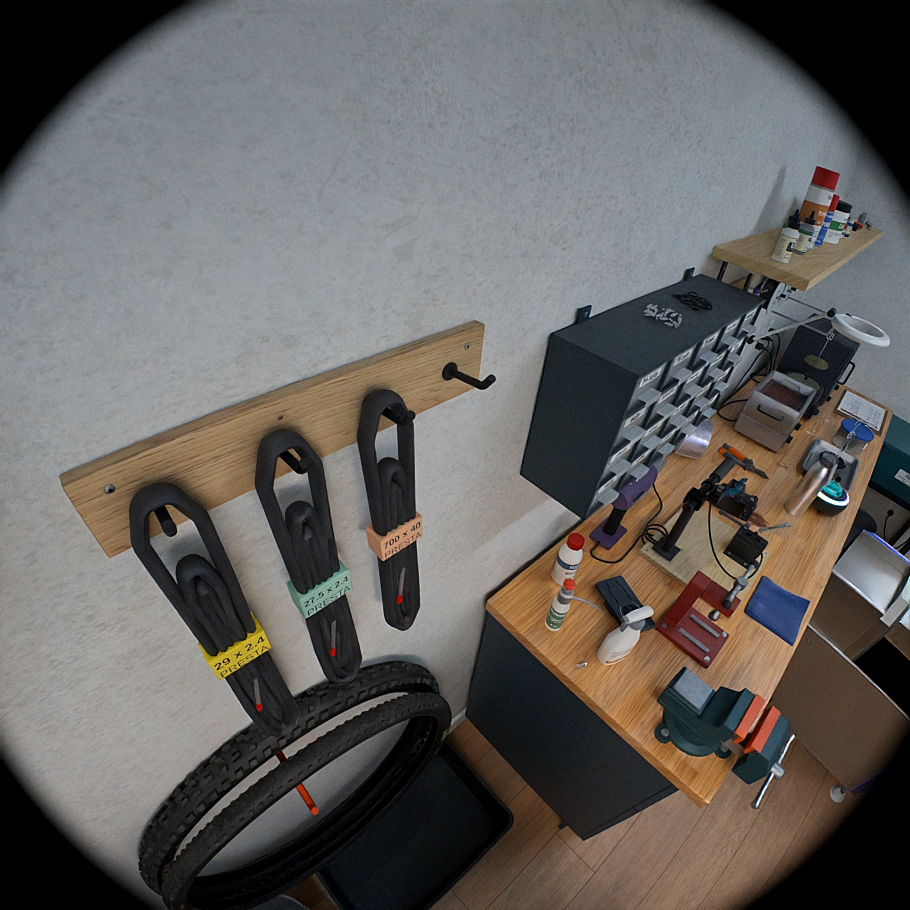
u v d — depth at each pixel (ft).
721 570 3.949
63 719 1.493
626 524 4.385
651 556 4.034
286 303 1.306
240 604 1.545
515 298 1.999
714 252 3.222
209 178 0.993
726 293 2.996
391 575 2.084
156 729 1.890
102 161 0.828
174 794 2.264
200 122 0.913
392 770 3.924
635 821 4.929
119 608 1.446
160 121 0.859
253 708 1.903
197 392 1.264
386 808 3.784
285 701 2.050
